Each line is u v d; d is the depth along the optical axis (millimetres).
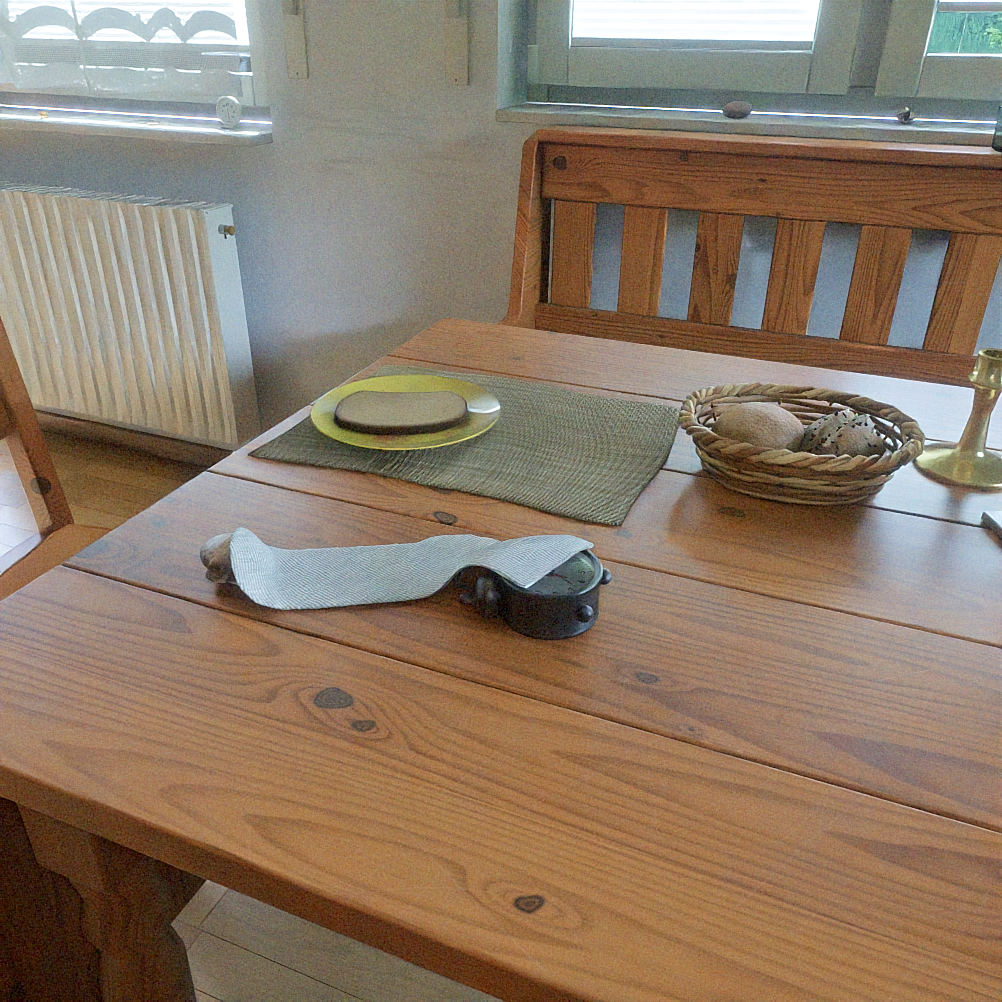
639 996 383
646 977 391
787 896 427
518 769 497
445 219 1871
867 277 1520
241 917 1242
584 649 590
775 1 1567
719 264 1604
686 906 422
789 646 595
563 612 589
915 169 1422
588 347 1120
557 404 948
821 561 687
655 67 1675
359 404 899
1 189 2132
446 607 631
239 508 753
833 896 428
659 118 1609
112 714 533
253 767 497
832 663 580
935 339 1522
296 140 1923
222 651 586
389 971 1174
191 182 2076
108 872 611
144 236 2037
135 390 2258
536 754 507
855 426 767
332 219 1975
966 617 625
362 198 1924
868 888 432
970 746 516
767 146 1475
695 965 396
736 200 1544
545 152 1634
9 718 530
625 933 409
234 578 629
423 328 2009
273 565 660
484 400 923
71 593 642
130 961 686
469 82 1726
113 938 661
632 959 398
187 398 2207
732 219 1562
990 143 1435
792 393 848
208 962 1183
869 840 457
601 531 724
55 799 487
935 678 568
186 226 1971
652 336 1701
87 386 2329
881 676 569
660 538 715
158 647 589
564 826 462
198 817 466
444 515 745
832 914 419
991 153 1365
